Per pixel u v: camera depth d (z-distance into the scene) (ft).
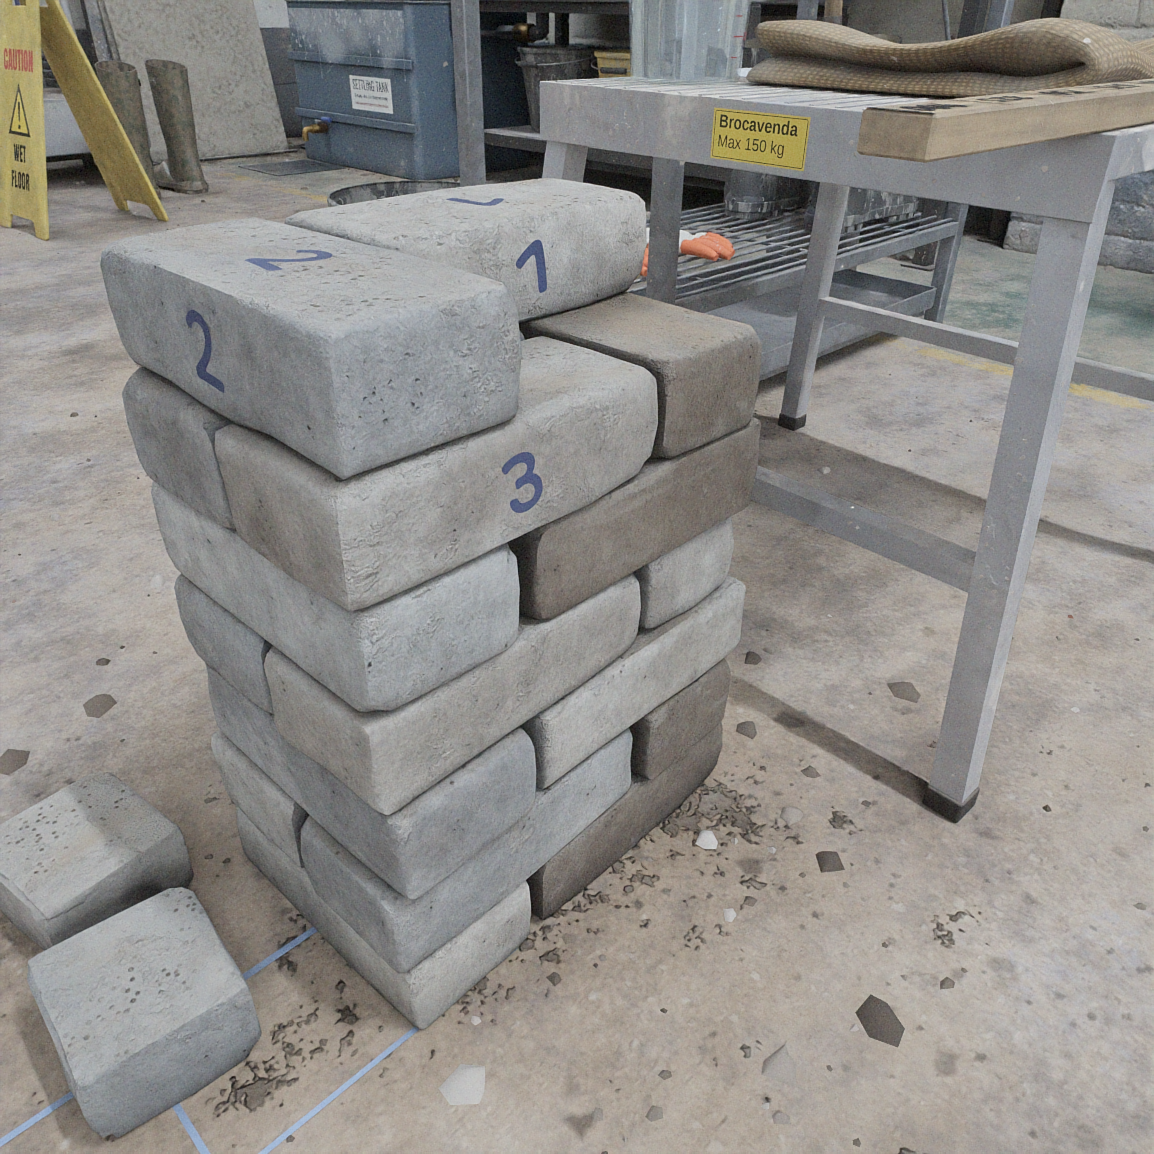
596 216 1.902
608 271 1.990
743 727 2.724
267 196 10.085
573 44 11.522
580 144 2.740
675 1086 1.834
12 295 6.631
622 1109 1.795
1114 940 2.134
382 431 1.245
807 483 4.162
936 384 5.279
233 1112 1.781
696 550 2.047
